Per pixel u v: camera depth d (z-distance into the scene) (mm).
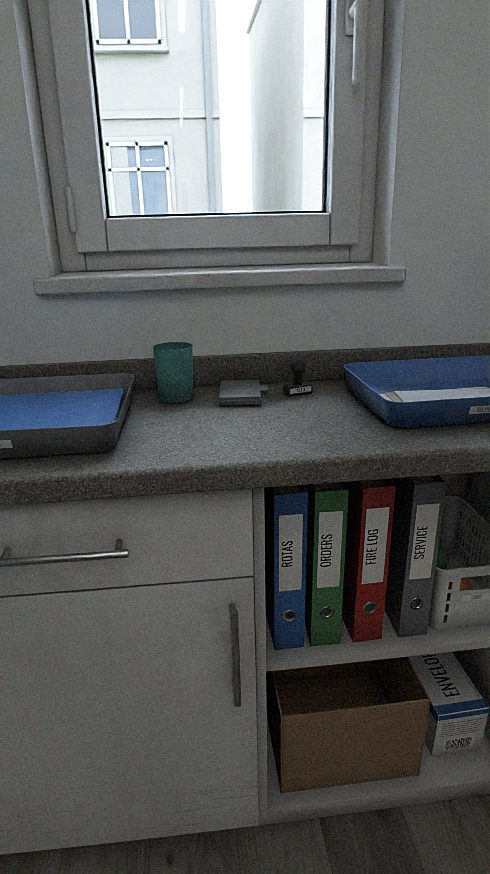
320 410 956
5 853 1035
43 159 1010
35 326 1046
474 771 1159
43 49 961
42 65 970
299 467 766
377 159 1096
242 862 1111
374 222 1139
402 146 998
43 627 849
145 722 945
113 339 1072
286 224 1097
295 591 954
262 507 834
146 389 1099
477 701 1180
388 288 1093
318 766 1109
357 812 1202
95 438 779
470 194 1043
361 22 937
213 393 1063
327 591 961
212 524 813
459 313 1128
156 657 894
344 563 942
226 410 967
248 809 1060
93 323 1056
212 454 788
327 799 1113
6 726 916
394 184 1021
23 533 785
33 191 960
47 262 1006
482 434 836
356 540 947
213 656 906
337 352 1112
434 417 855
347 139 1051
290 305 1085
